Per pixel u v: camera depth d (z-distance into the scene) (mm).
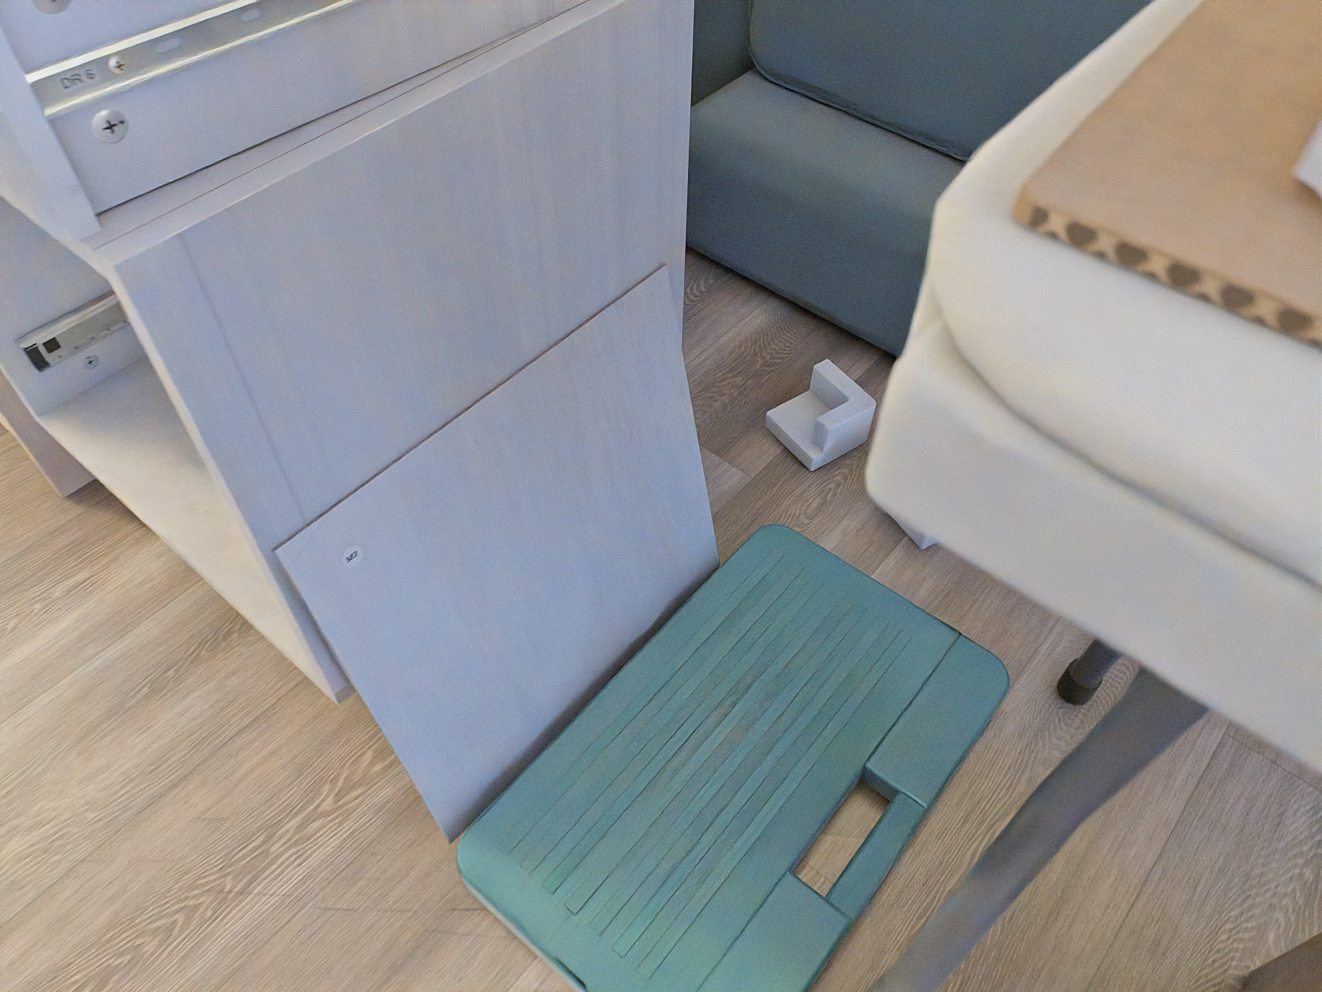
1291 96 160
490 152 568
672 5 624
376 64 509
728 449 1108
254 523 576
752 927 759
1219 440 120
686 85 678
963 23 1019
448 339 624
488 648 775
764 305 1264
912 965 551
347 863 818
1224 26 174
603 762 841
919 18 1047
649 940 752
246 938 781
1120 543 136
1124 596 141
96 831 833
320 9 471
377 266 546
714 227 1243
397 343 590
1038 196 142
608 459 804
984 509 149
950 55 1047
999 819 846
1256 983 743
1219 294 133
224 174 473
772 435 1122
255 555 607
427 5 512
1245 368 127
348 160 495
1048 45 977
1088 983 766
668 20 629
